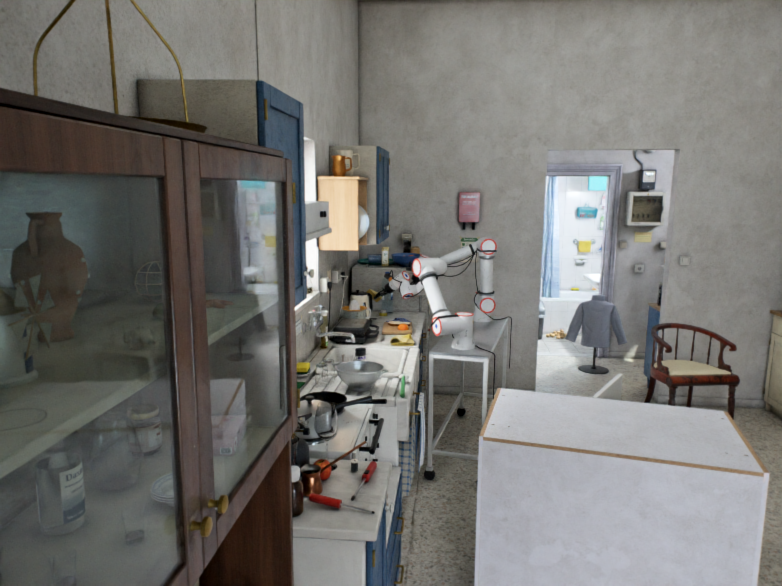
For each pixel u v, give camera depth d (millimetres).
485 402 3645
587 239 8171
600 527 2287
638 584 2282
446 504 3552
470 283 5250
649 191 6321
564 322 7668
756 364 5130
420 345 4288
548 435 2377
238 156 1094
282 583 1640
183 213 876
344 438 2289
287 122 1772
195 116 1550
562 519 2325
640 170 6264
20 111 551
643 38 4777
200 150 931
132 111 1533
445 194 5138
